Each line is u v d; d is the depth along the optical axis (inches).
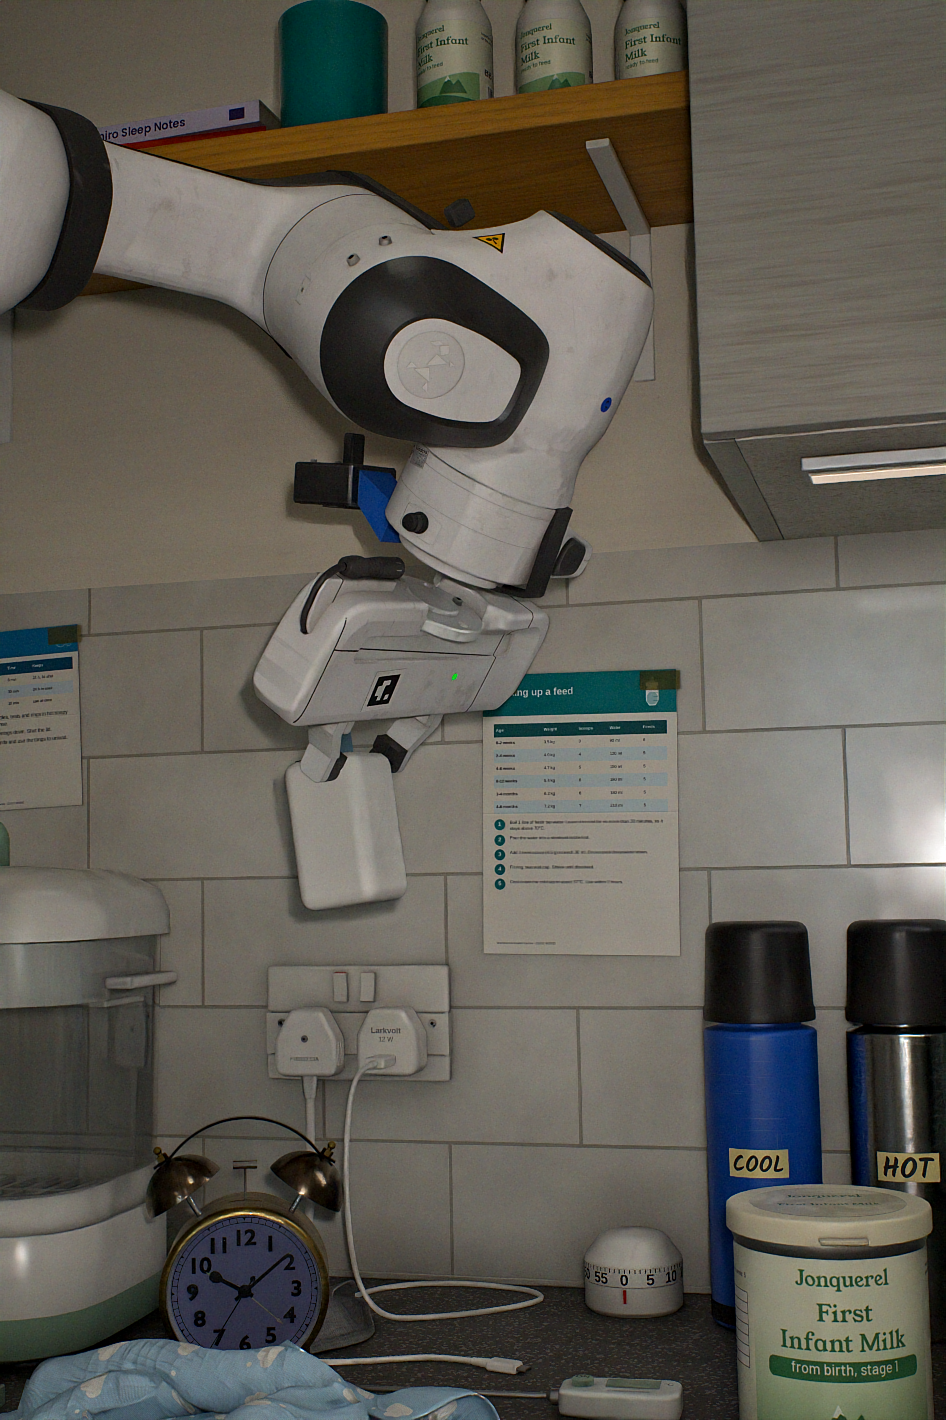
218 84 55.82
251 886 52.59
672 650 49.72
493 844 50.60
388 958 51.21
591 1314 45.79
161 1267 46.37
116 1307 43.56
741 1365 34.04
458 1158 50.09
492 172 47.05
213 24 56.06
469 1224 49.83
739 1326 34.16
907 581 48.10
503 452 33.83
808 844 48.19
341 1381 30.74
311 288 32.12
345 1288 45.56
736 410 36.98
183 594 54.09
